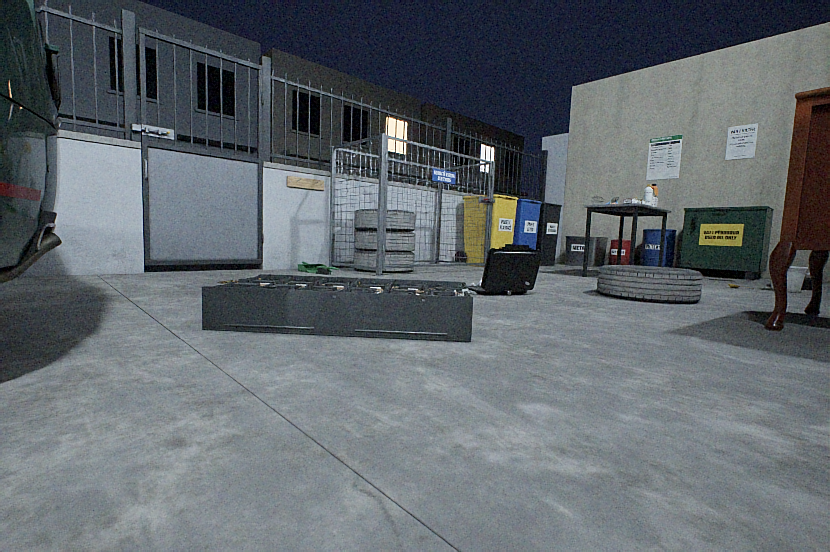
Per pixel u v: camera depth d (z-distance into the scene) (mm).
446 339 1432
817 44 4721
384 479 608
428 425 788
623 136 6286
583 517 540
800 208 1778
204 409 822
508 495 581
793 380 1142
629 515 547
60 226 2852
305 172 4050
